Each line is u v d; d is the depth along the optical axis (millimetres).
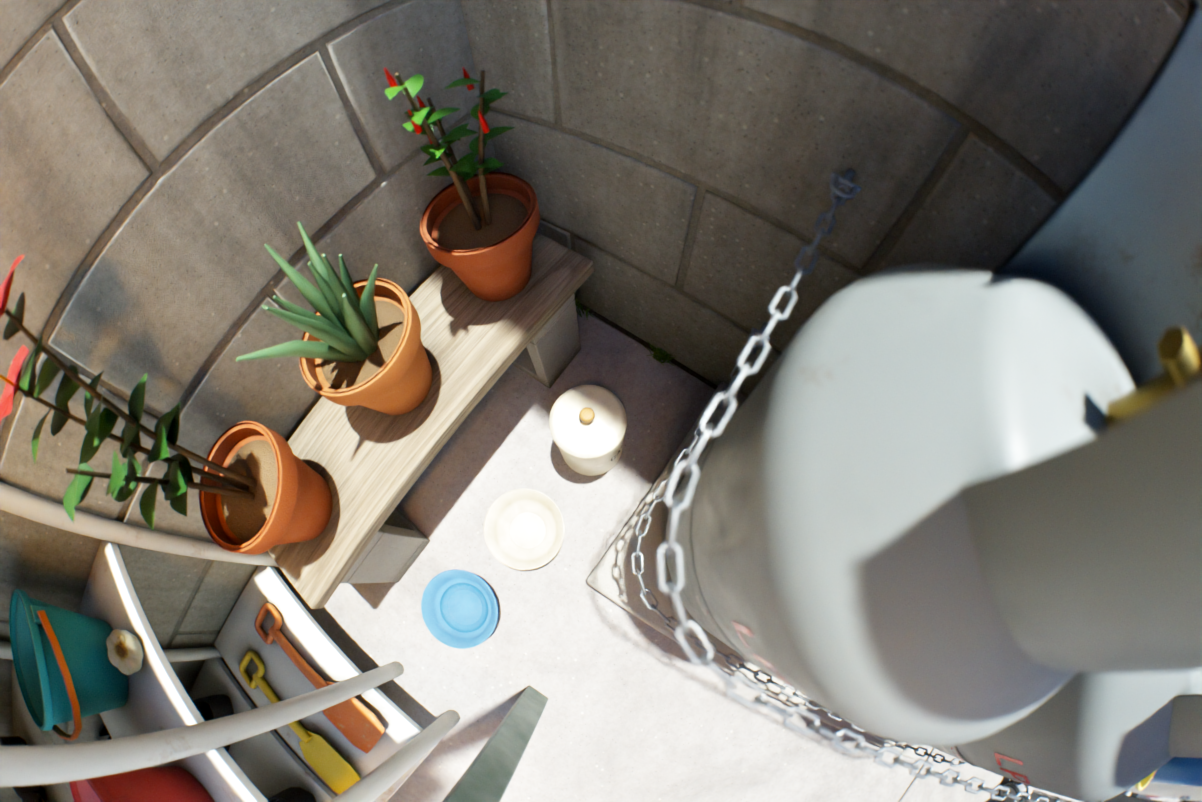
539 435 729
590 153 469
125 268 202
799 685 190
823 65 230
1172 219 58
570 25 317
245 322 369
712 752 515
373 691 476
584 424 581
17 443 115
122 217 179
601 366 778
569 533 665
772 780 483
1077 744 96
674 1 249
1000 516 95
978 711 102
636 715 547
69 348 166
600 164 476
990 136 183
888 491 138
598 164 478
